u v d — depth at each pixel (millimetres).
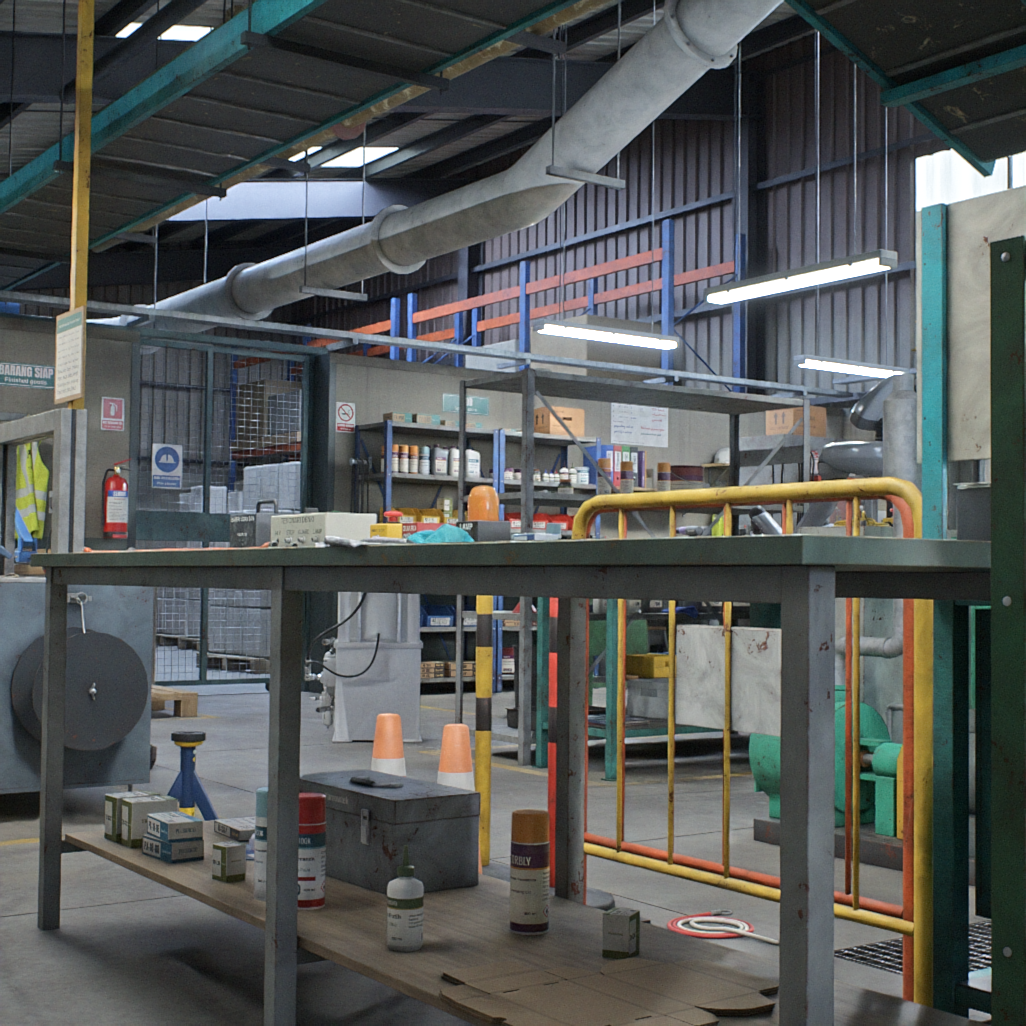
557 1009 2021
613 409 12003
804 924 1493
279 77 5677
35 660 4871
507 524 2917
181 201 7517
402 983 2200
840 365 11740
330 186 17769
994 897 1482
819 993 1497
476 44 5296
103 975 3021
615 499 3227
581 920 2606
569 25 12976
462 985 2135
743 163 14737
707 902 3779
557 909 2691
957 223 2285
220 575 2677
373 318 21148
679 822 5034
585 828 3447
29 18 10903
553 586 1863
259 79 5691
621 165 16695
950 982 2278
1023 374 1476
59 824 3423
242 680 10333
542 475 11575
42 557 3389
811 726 1501
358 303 21252
